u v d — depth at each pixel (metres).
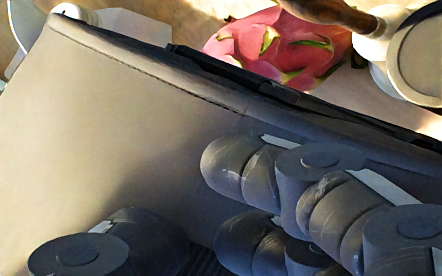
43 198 0.428
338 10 0.659
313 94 0.803
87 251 0.293
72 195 0.417
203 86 0.398
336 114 0.502
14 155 0.445
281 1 0.639
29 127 0.443
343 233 0.251
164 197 0.399
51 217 0.420
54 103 0.436
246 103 0.391
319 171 0.269
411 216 0.245
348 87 0.786
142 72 0.415
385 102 0.764
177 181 0.397
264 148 0.283
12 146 0.448
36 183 0.432
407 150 0.461
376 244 0.236
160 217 0.310
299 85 0.758
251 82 0.446
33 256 0.294
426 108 0.628
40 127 0.438
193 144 0.396
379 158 0.407
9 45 1.031
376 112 0.767
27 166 0.437
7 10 1.045
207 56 0.466
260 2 0.855
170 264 0.305
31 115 0.445
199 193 0.395
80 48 0.439
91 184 0.413
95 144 0.417
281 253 0.292
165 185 0.399
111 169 0.410
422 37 0.639
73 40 0.445
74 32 0.445
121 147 0.410
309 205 0.263
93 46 0.433
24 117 0.448
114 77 0.422
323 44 0.745
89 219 0.406
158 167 0.401
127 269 0.289
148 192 0.401
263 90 0.442
